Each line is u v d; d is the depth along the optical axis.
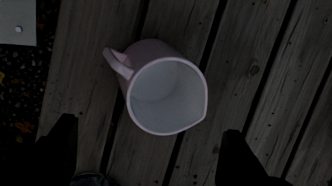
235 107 0.366
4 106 1.103
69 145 0.144
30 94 1.101
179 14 0.317
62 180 0.137
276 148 0.399
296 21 0.349
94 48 0.308
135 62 0.262
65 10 0.292
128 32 0.311
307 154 0.413
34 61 1.073
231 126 0.373
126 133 0.345
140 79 0.322
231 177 0.142
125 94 0.252
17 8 0.997
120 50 0.315
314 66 0.373
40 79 1.099
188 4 0.316
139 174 0.366
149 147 0.357
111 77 0.321
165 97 0.330
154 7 0.309
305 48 0.362
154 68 0.321
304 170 0.421
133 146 0.352
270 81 0.366
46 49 1.075
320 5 0.349
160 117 0.293
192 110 0.278
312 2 0.346
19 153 1.168
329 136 0.412
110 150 0.350
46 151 0.121
